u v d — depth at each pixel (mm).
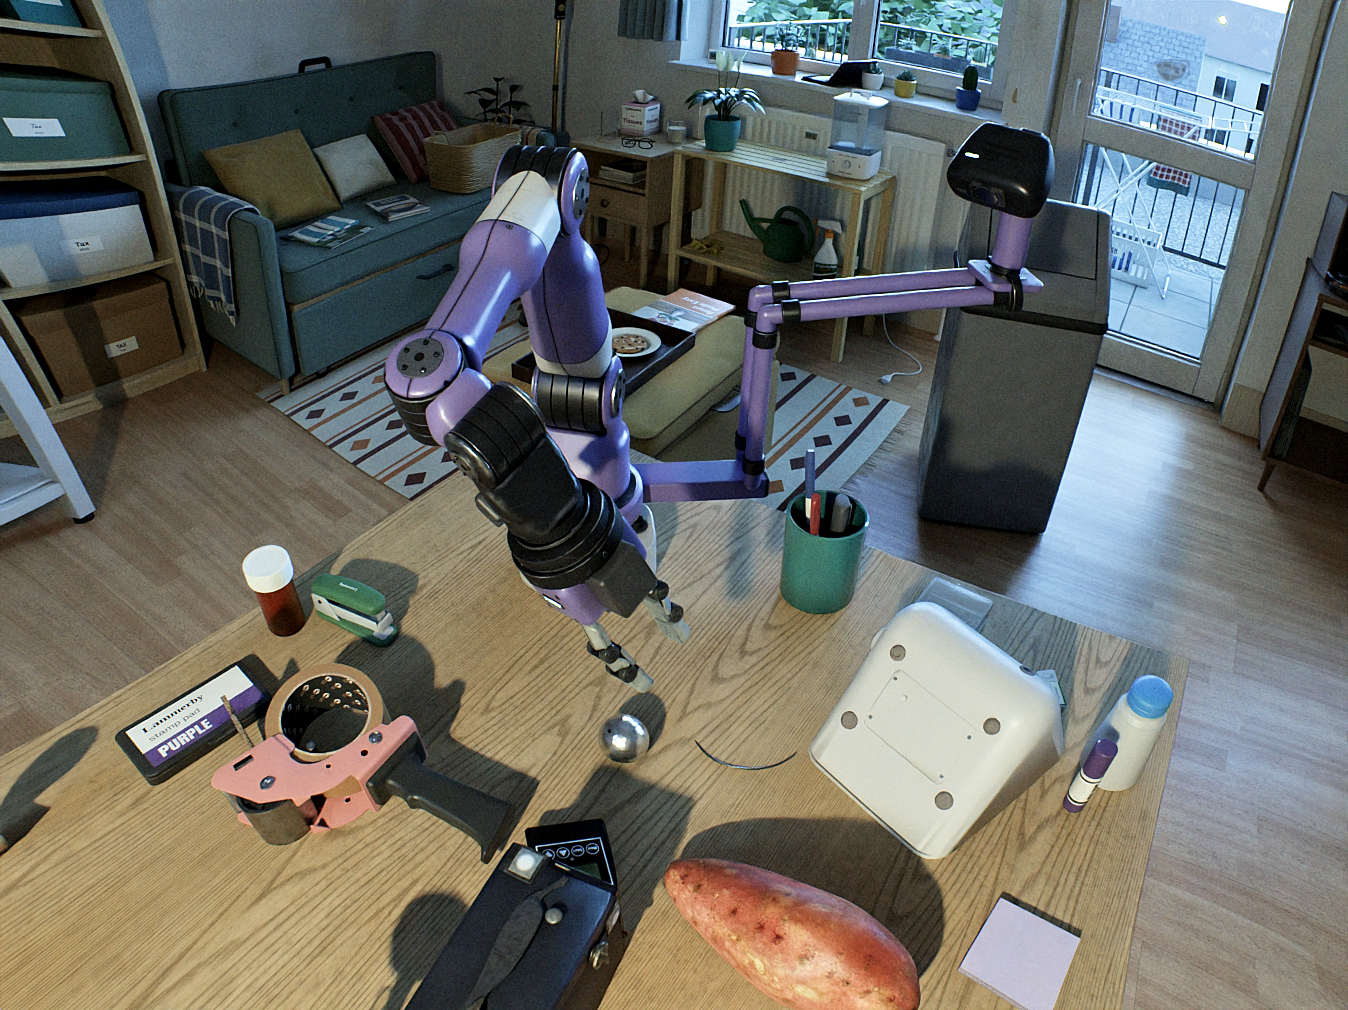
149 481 1892
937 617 656
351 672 593
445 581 800
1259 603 1983
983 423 2045
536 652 738
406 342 425
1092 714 733
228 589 1617
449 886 510
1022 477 2102
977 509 2162
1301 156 2368
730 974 485
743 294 3392
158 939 463
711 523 944
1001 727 579
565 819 582
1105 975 499
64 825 517
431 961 463
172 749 550
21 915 477
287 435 2178
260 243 2069
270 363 2276
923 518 2221
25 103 1845
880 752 633
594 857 533
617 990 465
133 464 1944
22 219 1901
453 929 483
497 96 3482
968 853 592
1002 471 2100
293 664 660
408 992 447
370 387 2463
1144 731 618
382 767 538
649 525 856
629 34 3088
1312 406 2652
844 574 812
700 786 633
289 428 2210
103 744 565
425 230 2654
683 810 609
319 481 2022
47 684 1356
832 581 810
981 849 596
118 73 1952
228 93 2365
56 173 2144
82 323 2055
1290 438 2355
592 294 652
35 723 1293
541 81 3682
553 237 547
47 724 1291
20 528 1695
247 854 505
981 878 570
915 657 637
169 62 2321
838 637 807
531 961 392
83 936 467
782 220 3101
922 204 2959
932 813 592
